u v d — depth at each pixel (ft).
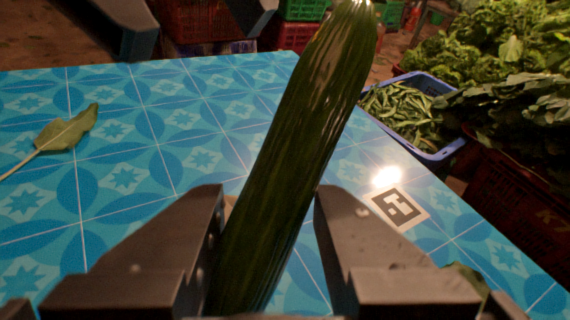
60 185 1.595
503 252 1.769
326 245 0.414
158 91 2.389
